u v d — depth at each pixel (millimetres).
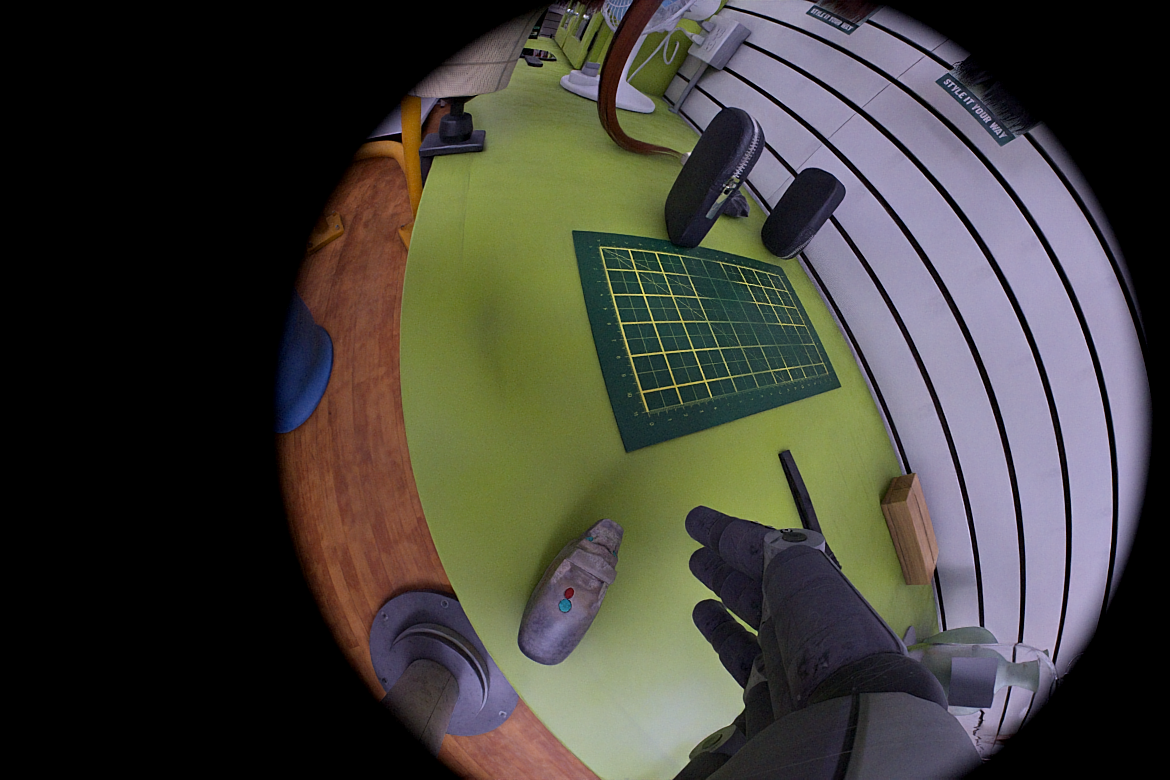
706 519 98
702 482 173
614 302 177
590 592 89
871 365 364
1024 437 214
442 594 500
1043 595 181
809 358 293
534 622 75
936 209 224
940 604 338
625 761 78
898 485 306
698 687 120
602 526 106
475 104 146
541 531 113
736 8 217
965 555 293
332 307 428
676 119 419
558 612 80
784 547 62
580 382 149
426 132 736
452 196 122
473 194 133
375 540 430
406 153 364
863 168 267
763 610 72
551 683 84
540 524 114
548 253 161
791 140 318
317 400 362
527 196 162
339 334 454
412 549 508
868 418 339
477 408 112
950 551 313
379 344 577
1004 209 160
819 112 264
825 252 361
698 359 202
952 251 231
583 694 89
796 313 313
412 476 581
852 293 352
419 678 252
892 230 278
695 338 207
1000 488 246
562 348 149
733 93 339
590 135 236
